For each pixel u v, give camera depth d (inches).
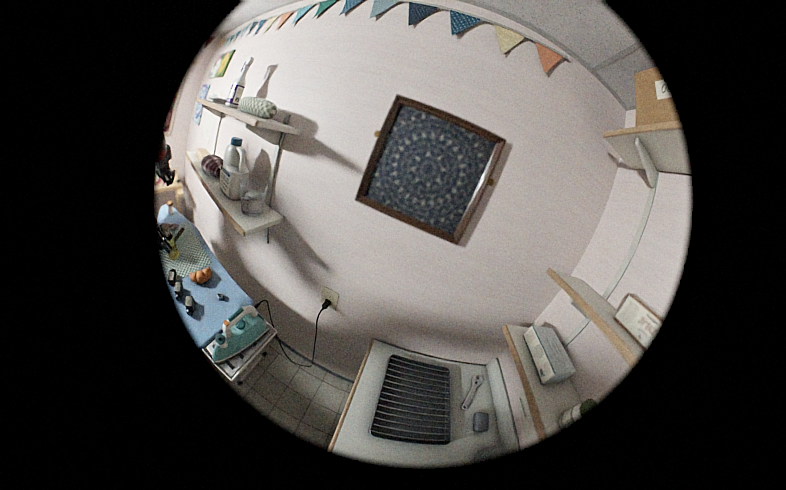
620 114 13.54
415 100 15.95
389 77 16.37
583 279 16.09
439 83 16.13
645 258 7.75
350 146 18.12
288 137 18.51
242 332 9.63
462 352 22.80
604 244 14.87
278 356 25.09
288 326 26.66
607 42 6.67
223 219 23.24
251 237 22.53
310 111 17.68
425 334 22.30
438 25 14.51
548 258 18.56
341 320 23.41
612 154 15.08
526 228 18.14
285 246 21.66
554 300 19.34
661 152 5.69
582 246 17.85
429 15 14.22
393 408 11.24
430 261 19.77
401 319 21.99
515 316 20.57
